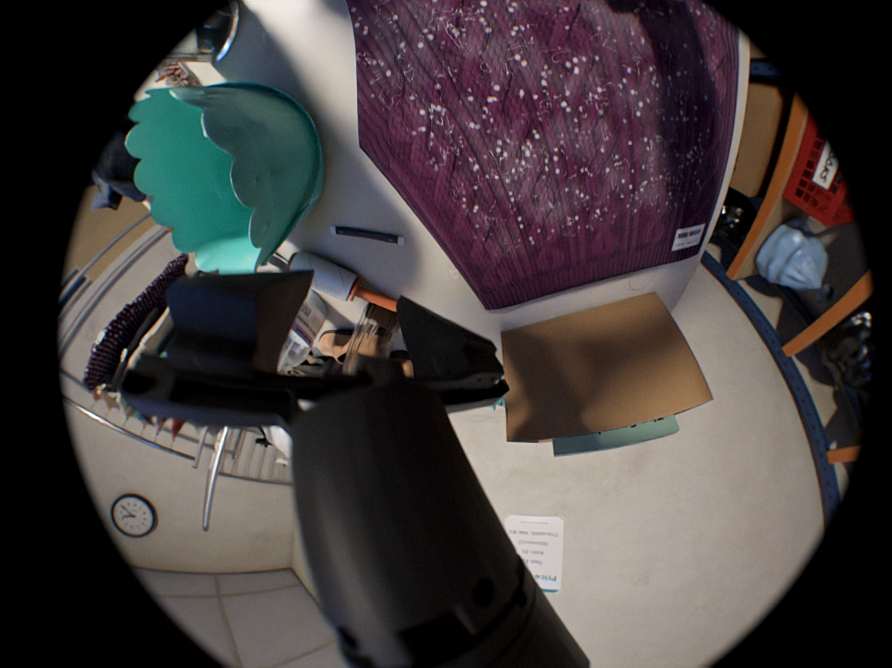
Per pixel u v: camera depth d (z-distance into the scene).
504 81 0.071
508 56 0.053
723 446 0.246
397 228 0.206
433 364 0.105
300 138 0.081
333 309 0.341
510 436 0.266
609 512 0.359
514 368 0.327
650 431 0.168
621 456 0.441
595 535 0.334
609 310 0.287
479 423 0.741
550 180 0.140
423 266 0.258
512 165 0.133
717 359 0.378
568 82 0.062
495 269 0.241
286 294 0.054
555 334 0.321
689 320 0.510
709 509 0.177
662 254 0.177
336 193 0.158
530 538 0.411
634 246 0.181
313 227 0.190
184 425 0.351
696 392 0.149
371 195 0.168
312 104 0.071
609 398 0.221
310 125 0.085
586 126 0.090
